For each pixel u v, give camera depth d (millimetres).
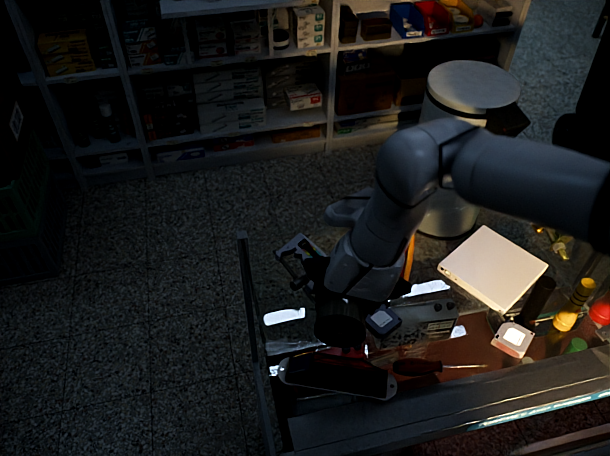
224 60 2207
